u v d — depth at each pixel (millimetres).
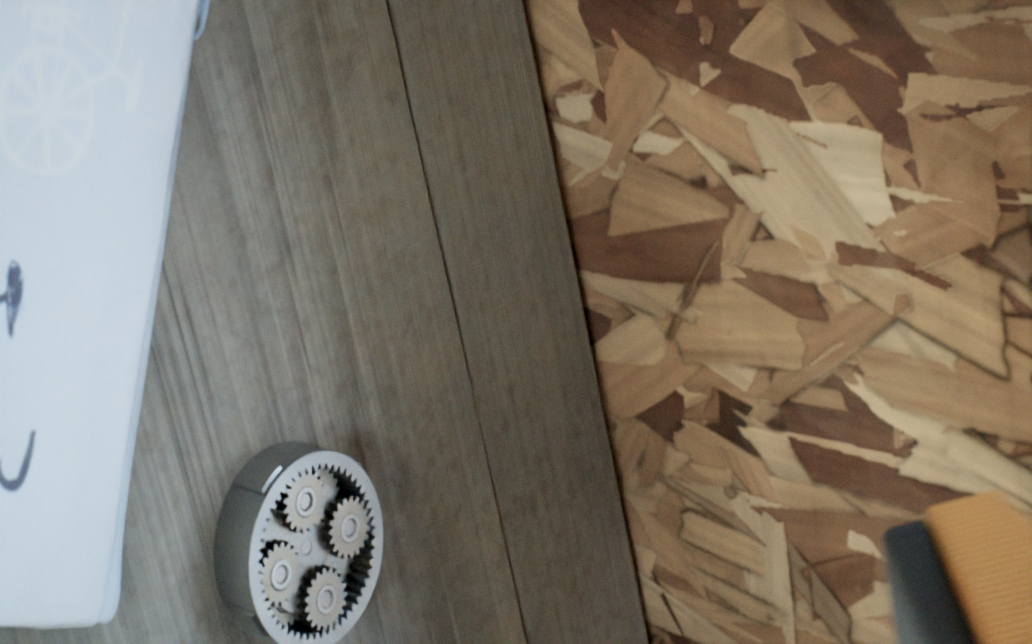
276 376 512
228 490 502
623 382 614
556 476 604
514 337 584
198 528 496
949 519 67
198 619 498
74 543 456
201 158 487
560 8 572
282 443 513
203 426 495
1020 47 455
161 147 463
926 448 524
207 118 488
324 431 526
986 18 459
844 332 532
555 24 576
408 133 542
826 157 513
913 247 502
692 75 540
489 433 579
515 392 586
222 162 492
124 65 453
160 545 487
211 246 492
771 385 562
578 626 618
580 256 607
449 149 556
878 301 518
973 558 64
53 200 444
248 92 497
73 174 446
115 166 454
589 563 620
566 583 612
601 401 619
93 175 450
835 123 506
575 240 606
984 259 486
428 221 550
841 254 522
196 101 485
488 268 572
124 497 467
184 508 492
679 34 538
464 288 565
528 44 578
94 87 448
